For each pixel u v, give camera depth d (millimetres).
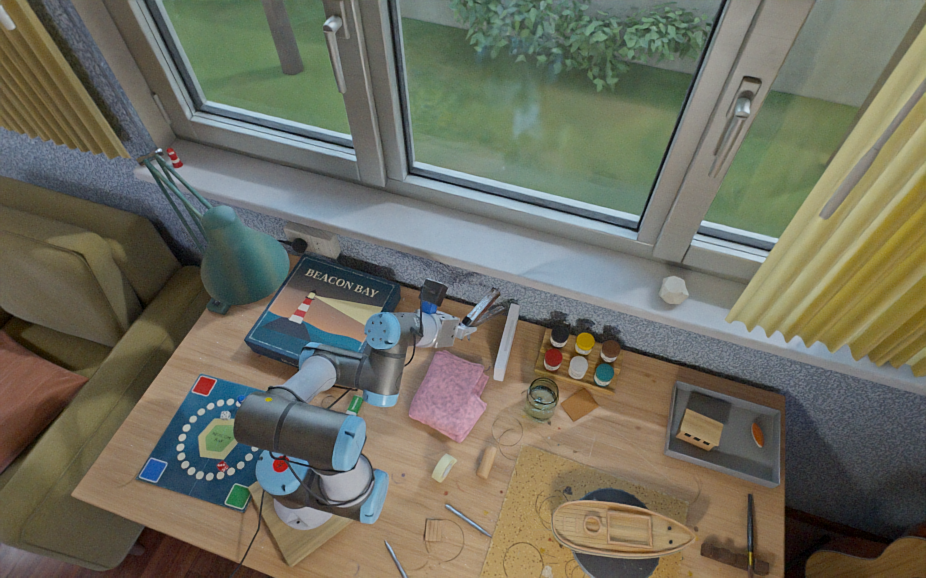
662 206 1079
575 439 1213
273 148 1285
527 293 1320
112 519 1493
